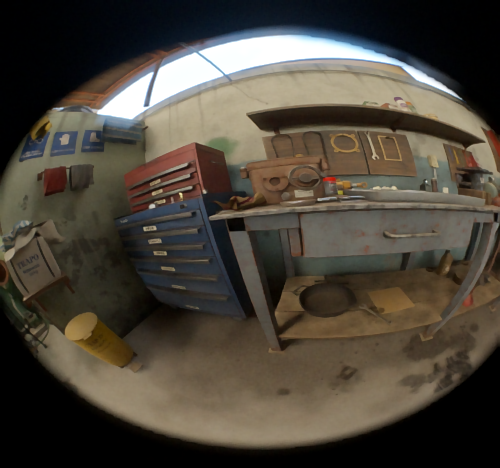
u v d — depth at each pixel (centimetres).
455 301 32.2
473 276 25.3
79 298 52.4
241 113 73.4
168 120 82.5
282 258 114.6
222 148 88.8
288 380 44.5
